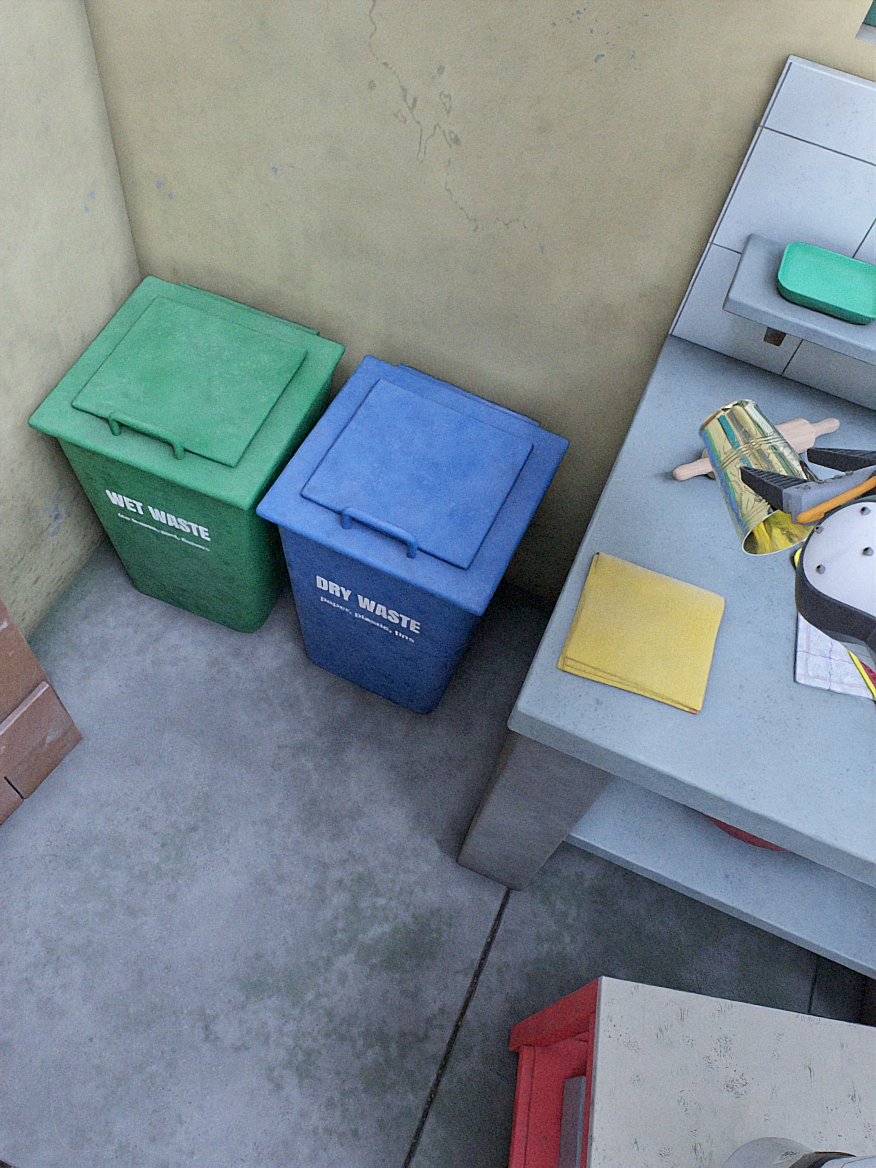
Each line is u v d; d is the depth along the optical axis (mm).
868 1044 991
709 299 1176
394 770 1680
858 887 1340
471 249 1281
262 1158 1363
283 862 1579
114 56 1263
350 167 1254
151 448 1344
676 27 959
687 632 1004
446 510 1328
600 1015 978
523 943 1552
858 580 542
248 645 1774
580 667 972
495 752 1717
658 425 1160
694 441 1152
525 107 1090
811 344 1169
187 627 1780
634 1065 957
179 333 1444
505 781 1222
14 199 1238
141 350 1419
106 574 1820
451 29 1052
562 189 1155
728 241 1104
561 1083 1316
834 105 942
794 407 1199
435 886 1585
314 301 1482
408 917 1555
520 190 1179
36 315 1378
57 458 1584
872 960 1290
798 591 586
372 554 1292
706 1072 961
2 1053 1396
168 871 1552
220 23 1161
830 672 1001
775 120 976
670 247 1159
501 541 1325
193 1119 1379
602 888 1611
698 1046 973
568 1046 1341
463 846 1528
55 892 1517
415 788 1667
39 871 1531
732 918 1608
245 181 1345
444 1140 1398
